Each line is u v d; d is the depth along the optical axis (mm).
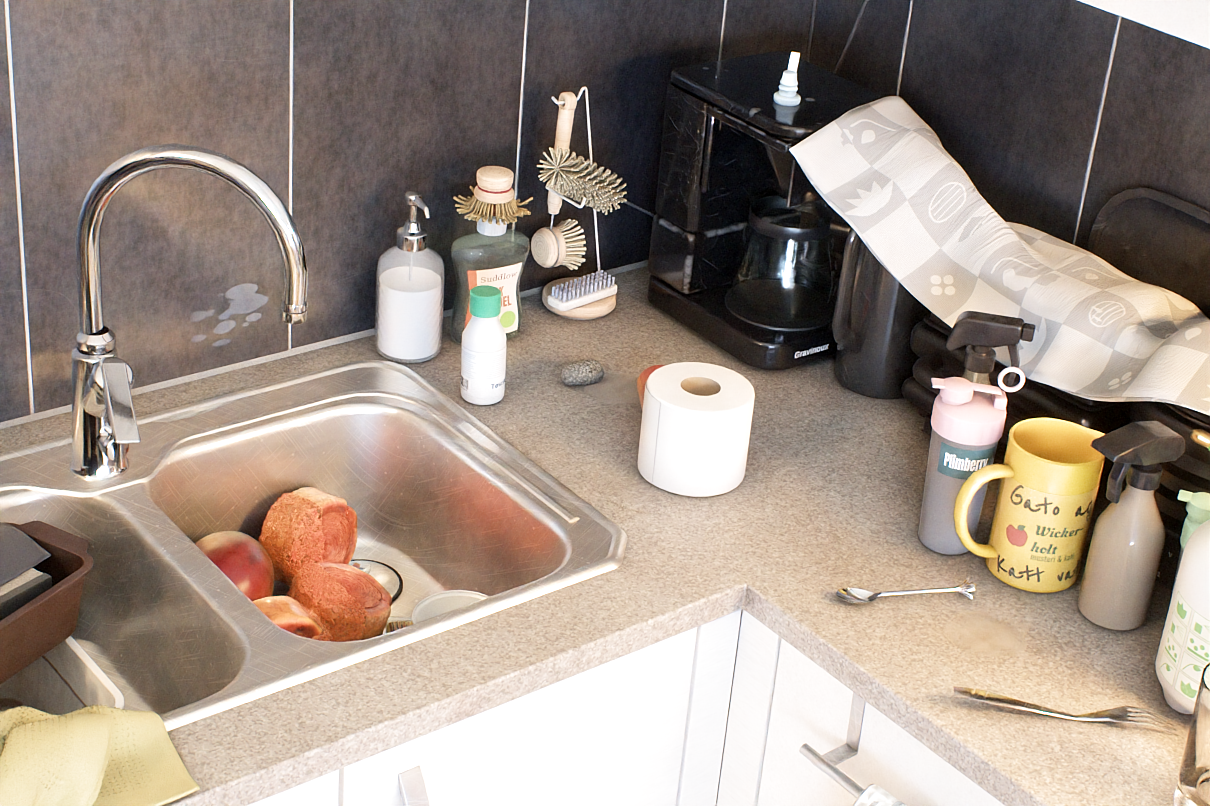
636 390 2190
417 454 2103
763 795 1960
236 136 2039
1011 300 2041
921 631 1817
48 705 1828
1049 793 1623
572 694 1808
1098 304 1977
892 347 2184
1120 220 2181
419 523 2125
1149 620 1866
